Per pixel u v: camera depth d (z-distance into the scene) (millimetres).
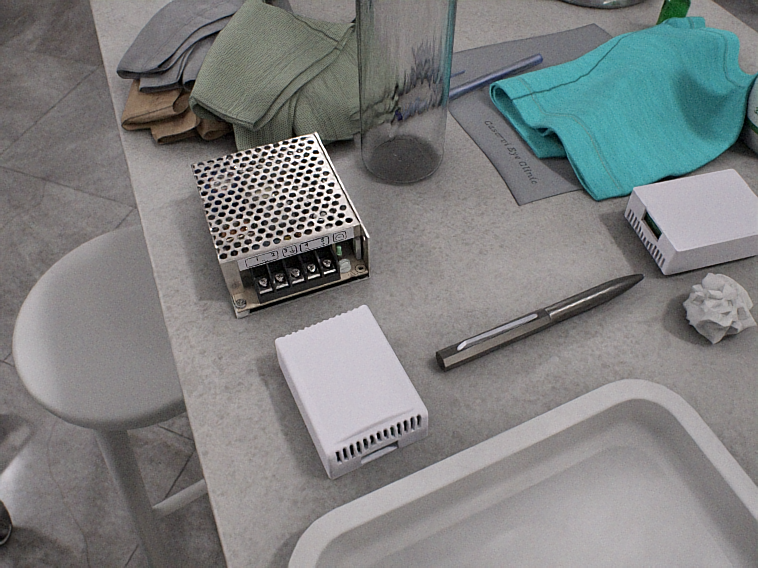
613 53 486
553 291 372
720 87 491
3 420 1144
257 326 358
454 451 312
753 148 445
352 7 573
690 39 476
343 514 269
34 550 1002
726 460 283
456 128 465
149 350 714
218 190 374
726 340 351
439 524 285
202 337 353
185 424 1141
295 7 574
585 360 343
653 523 285
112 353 712
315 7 573
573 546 279
